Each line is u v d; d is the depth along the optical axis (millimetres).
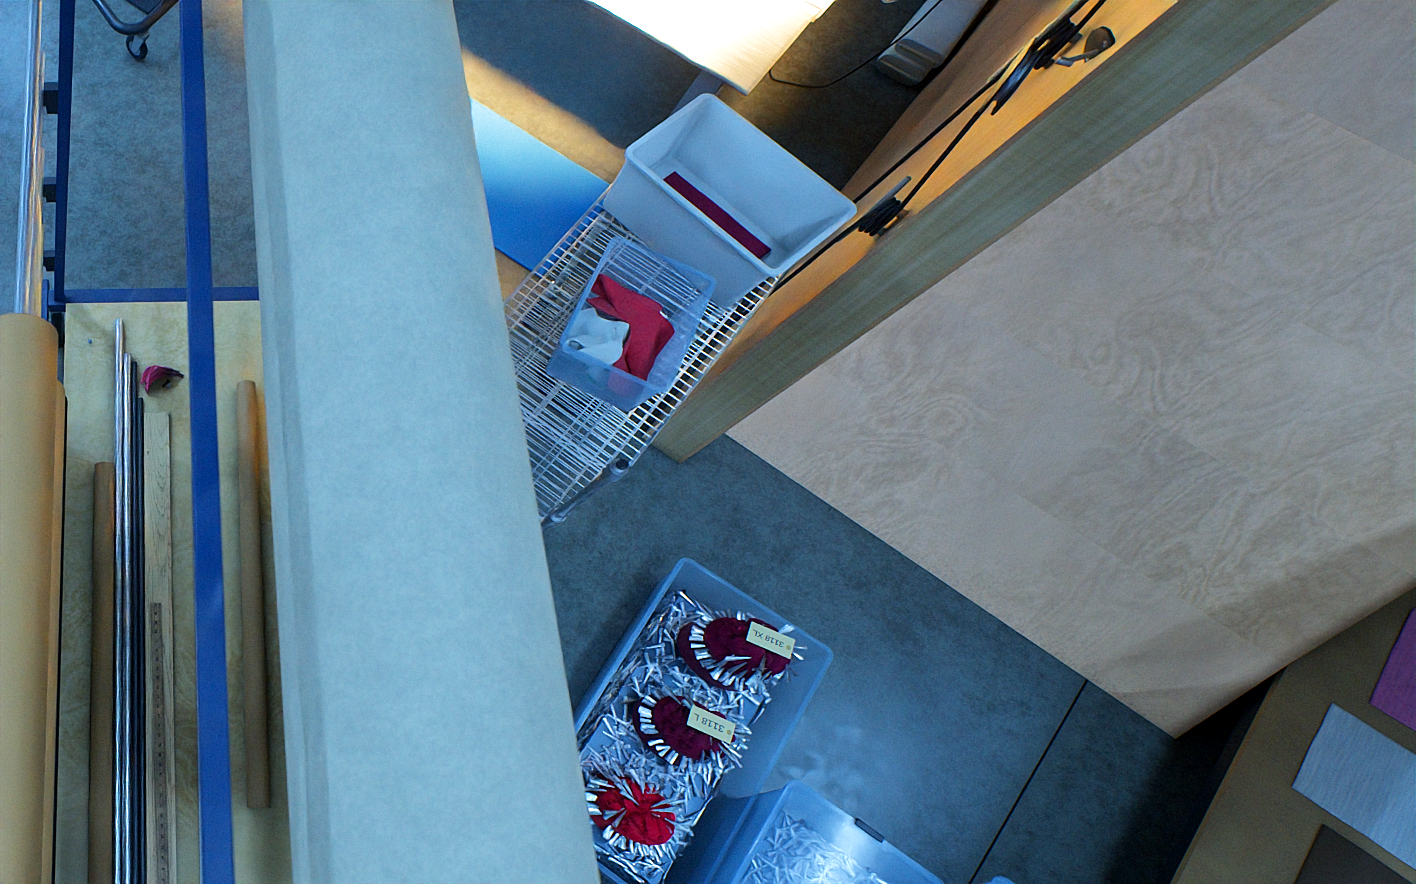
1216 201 2152
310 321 982
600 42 3291
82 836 2181
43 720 1201
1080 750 2396
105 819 2142
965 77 2513
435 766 776
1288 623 2266
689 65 3244
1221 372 2222
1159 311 2249
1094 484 2382
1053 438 2401
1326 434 2162
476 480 869
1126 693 2428
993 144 1623
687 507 2659
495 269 1019
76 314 2695
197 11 1081
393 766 790
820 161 3085
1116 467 2355
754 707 2352
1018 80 1475
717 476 2691
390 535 856
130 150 3163
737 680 2276
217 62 3295
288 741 918
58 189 2251
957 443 2497
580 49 3281
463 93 1096
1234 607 2306
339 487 900
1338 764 2216
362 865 783
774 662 2185
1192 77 1344
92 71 3292
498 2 3369
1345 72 1997
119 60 3308
